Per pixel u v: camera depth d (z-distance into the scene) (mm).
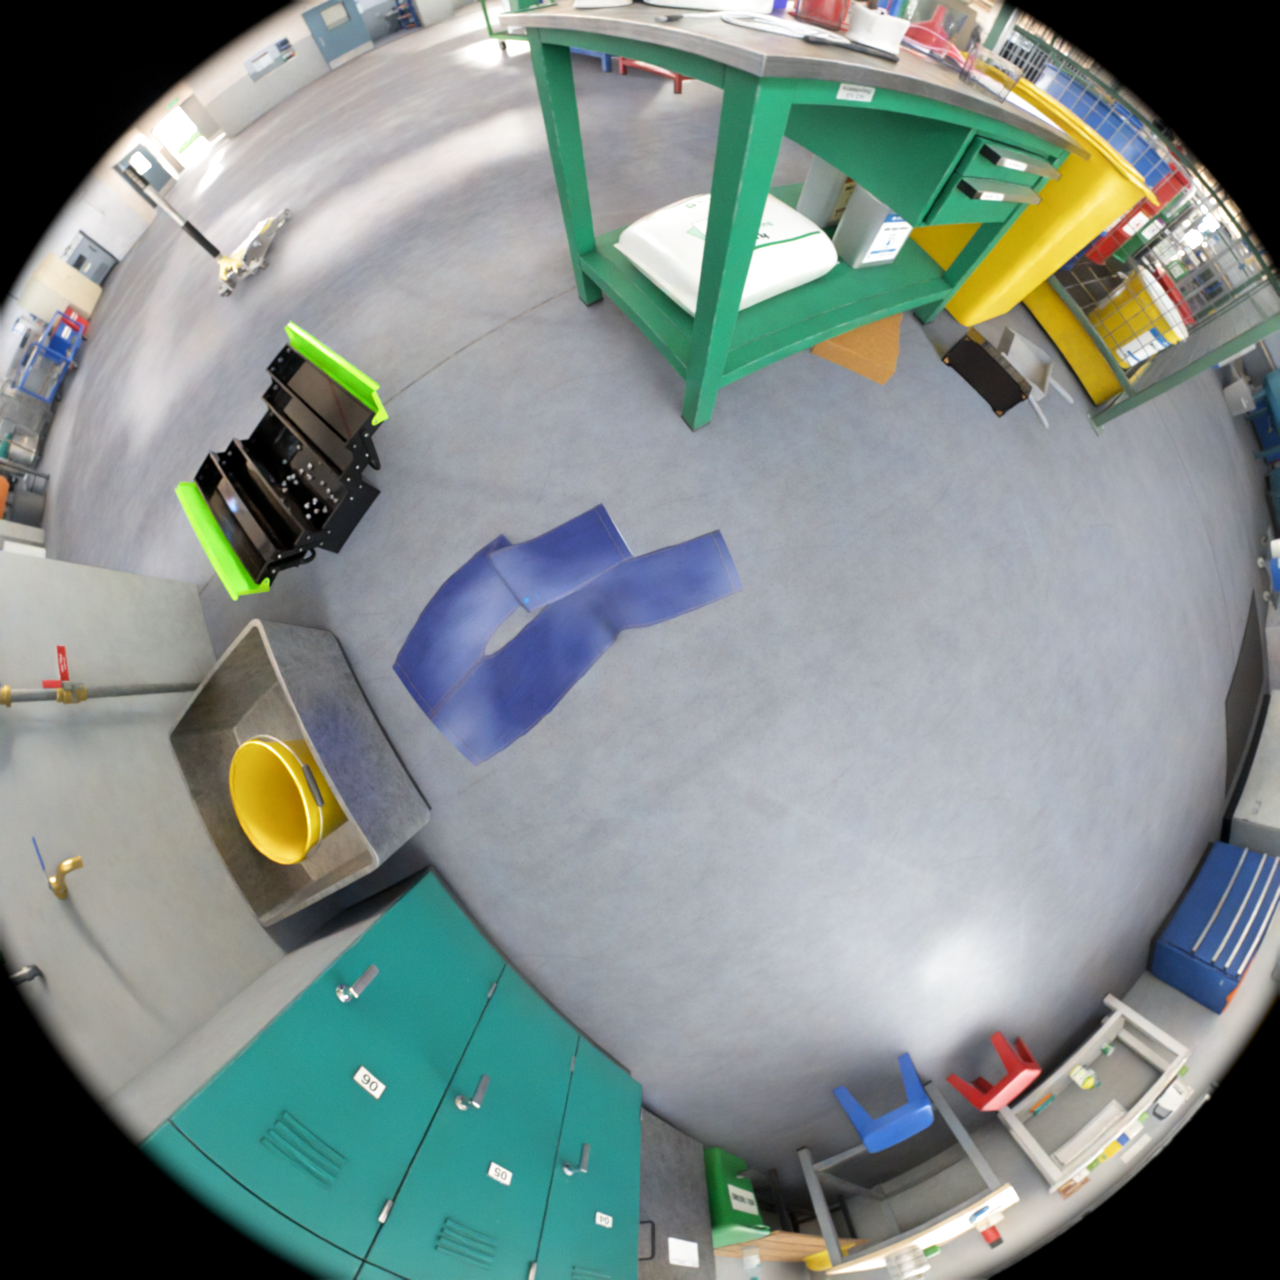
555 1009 916
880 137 367
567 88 336
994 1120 843
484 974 770
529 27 179
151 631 721
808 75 145
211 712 756
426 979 621
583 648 961
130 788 478
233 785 662
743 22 120
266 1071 212
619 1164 508
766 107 203
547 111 386
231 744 870
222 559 731
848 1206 780
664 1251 301
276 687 907
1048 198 370
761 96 188
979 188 336
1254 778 747
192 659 860
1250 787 755
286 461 975
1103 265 829
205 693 683
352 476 848
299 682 711
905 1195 667
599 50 205
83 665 437
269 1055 238
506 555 938
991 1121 851
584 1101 646
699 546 968
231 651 665
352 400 824
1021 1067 670
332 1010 395
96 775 388
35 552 861
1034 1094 707
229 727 881
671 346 785
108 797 401
